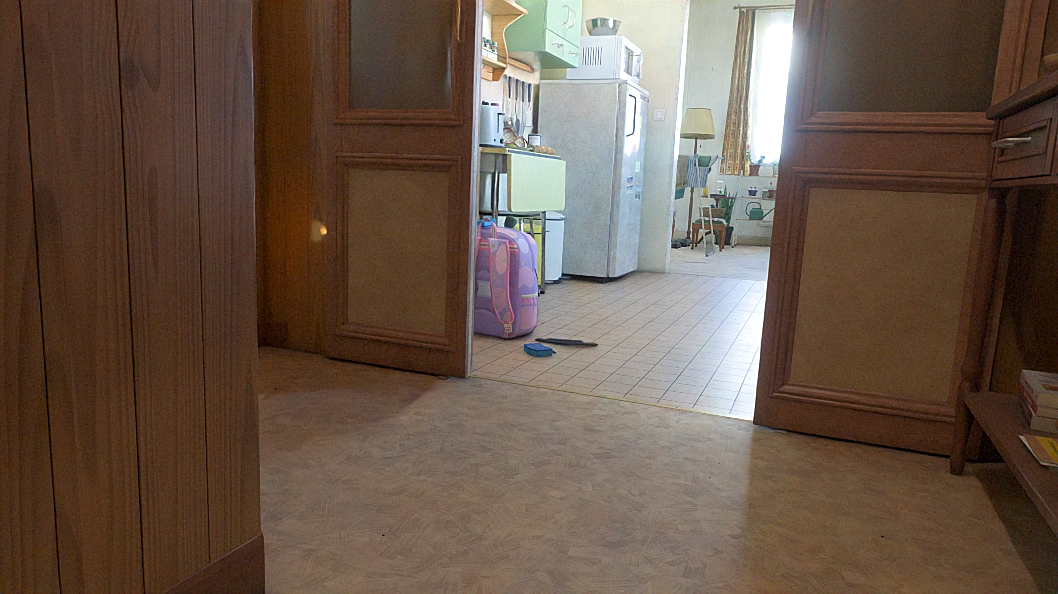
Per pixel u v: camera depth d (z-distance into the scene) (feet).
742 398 6.926
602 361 8.137
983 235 4.954
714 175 27.698
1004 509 4.672
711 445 5.601
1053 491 3.374
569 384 7.133
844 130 5.487
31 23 2.135
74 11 2.250
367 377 7.048
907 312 5.536
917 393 5.587
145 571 2.720
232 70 2.861
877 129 5.401
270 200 7.858
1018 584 3.753
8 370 2.177
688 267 18.589
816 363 5.837
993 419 4.465
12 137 2.119
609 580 3.609
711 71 27.222
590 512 4.353
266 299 8.068
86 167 2.340
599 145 14.228
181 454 2.822
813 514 4.467
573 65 13.865
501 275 8.854
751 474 5.059
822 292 5.746
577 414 6.208
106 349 2.474
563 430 5.786
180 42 2.622
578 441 5.553
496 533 4.038
